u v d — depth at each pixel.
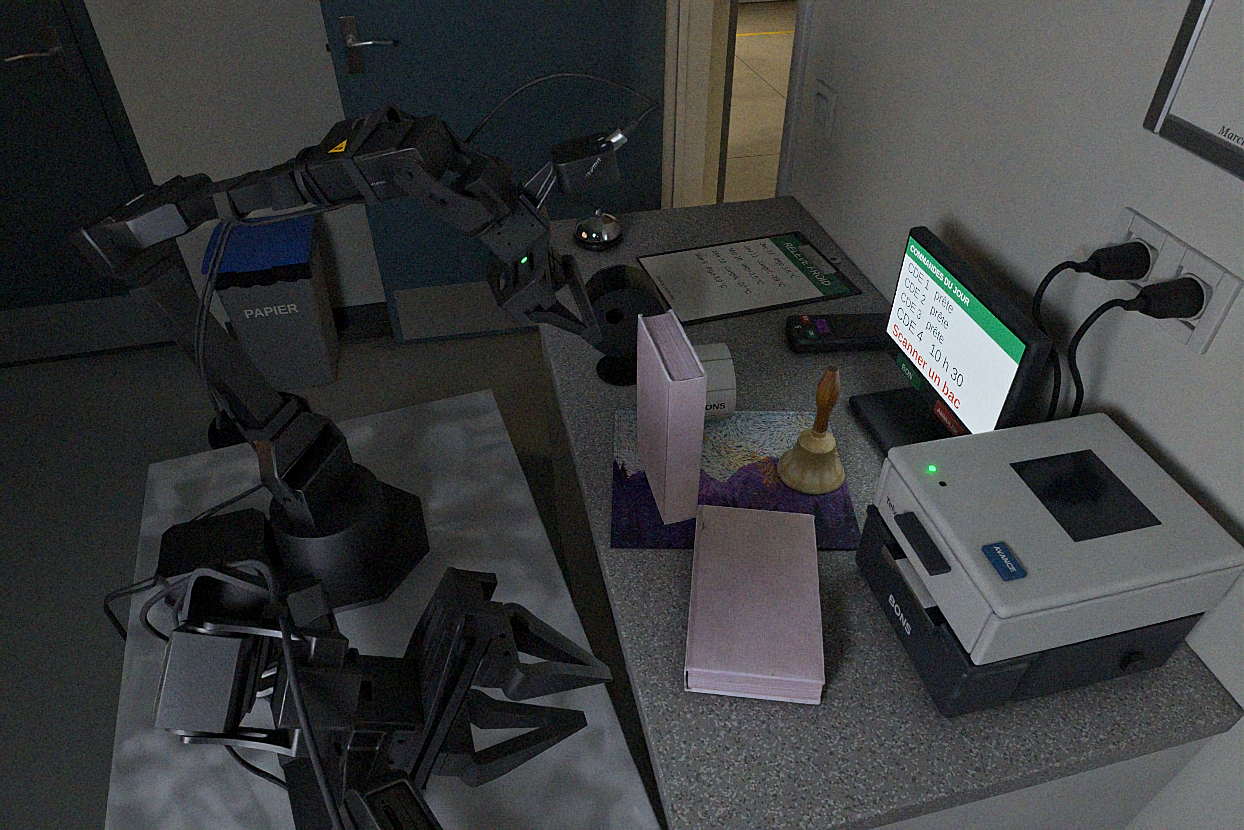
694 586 0.798
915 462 0.742
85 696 1.761
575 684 0.439
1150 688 0.751
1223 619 0.745
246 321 2.406
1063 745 0.709
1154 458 0.802
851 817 0.665
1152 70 0.732
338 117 2.439
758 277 1.336
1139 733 0.716
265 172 0.648
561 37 2.232
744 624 0.762
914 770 0.695
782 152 1.579
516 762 0.452
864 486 0.964
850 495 0.953
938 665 0.714
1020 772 0.691
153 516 0.994
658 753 0.710
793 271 1.351
